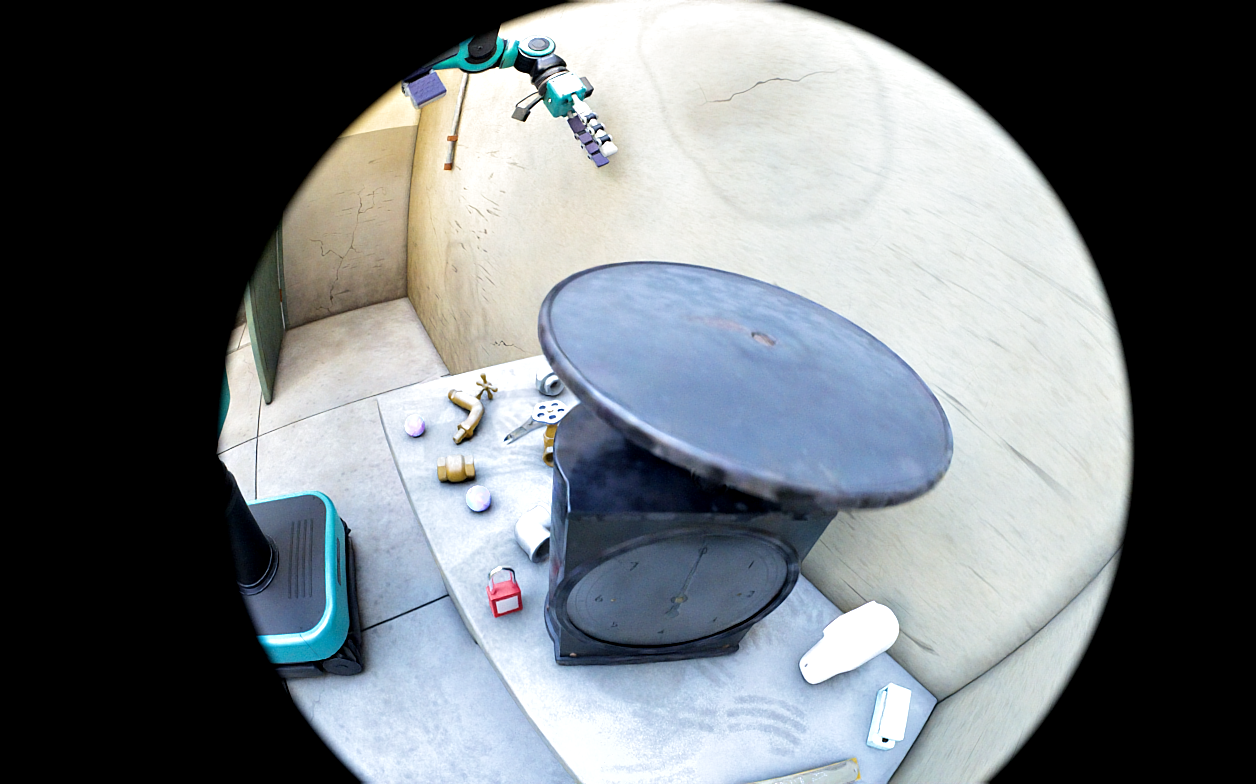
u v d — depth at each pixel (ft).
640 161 2.017
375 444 4.538
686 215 1.930
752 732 1.384
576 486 0.952
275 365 4.875
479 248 3.938
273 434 4.041
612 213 2.309
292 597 2.150
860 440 0.626
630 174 2.102
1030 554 1.174
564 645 1.344
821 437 0.603
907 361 1.402
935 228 1.150
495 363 4.301
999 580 1.292
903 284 1.318
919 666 1.648
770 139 1.462
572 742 1.223
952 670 1.509
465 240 4.217
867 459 0.591
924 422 0.744
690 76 1.577
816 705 1.509
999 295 1.064
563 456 1.002
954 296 1.191
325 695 2.259
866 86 1.068
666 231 2.058
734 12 1.228
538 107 2.532
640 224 2.174
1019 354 1.072
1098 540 0.931
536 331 3.396
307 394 4.790
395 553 3.592
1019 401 1.115
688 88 1.618
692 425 0.550
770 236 1.650
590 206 2.435
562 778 2.527
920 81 0.907
